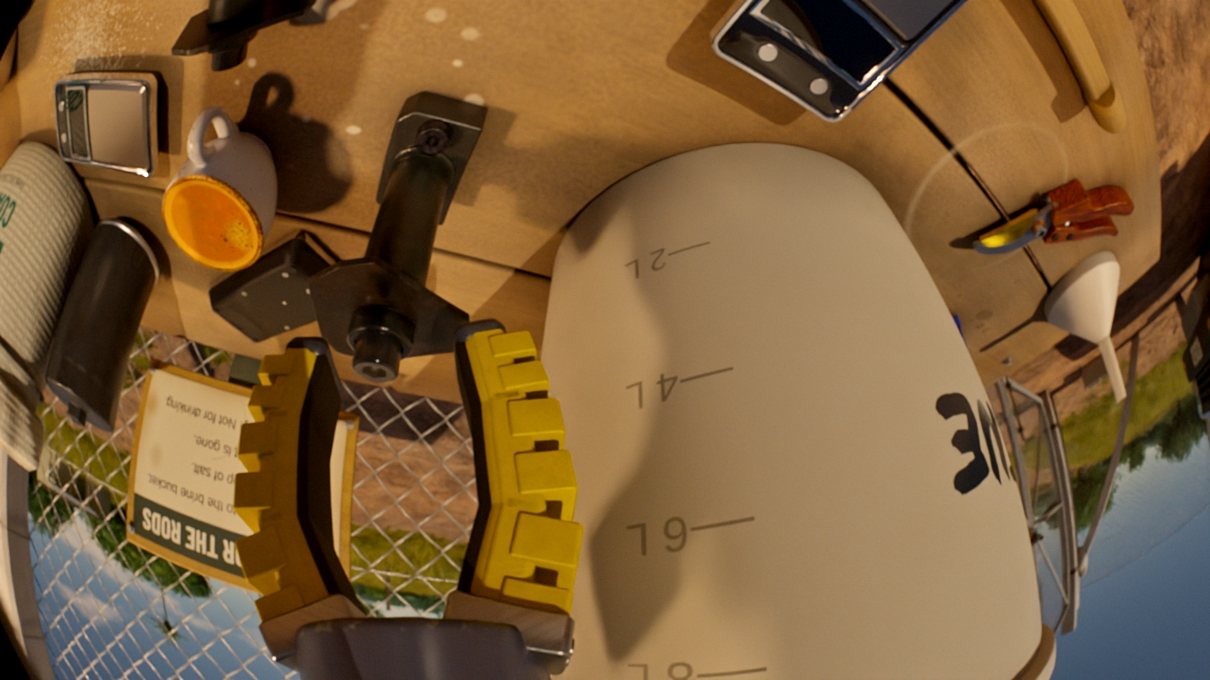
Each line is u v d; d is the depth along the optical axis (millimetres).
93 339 127
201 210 142
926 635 90
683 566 121
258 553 68
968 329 379
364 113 173
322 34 132
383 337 142
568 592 80
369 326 138
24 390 66
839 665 91
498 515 89
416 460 2923
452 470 3123
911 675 84
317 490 91
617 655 117
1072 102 149
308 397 101
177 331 289
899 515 111
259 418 95
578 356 188
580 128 198
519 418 106
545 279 292
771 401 137
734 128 201
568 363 193
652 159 216
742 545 117
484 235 251
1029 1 106
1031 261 294
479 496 93
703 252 174
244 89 140
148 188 163
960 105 176
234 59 98
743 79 178
